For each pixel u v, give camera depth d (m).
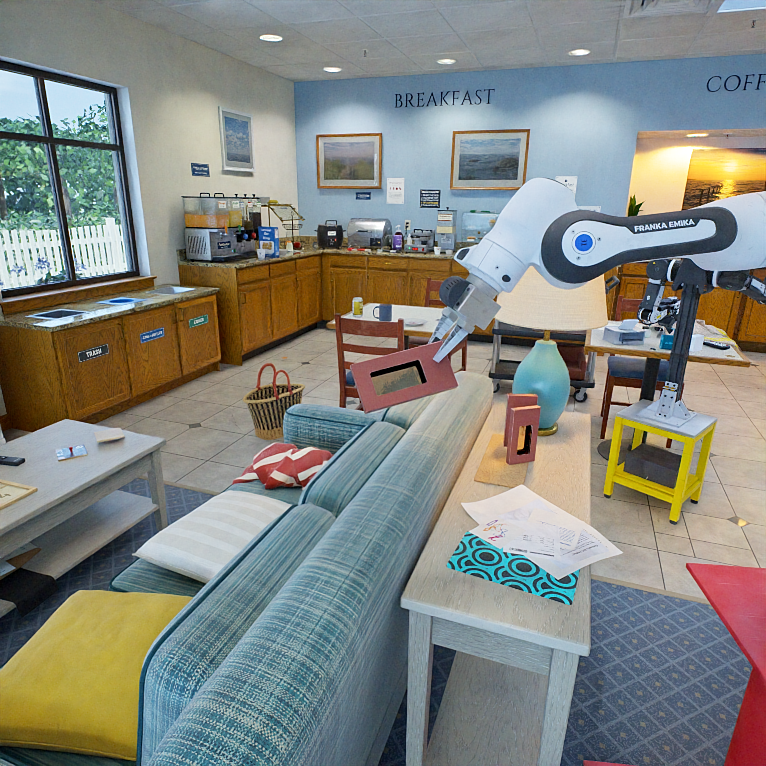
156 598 1.286
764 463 3.273
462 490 1.369
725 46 4.662
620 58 5.097
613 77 5.306
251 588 0.904
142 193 4.435
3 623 1.969
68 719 1.015
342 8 3.868
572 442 1.652
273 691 0.720
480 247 0.867
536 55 5.039
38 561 2.080
